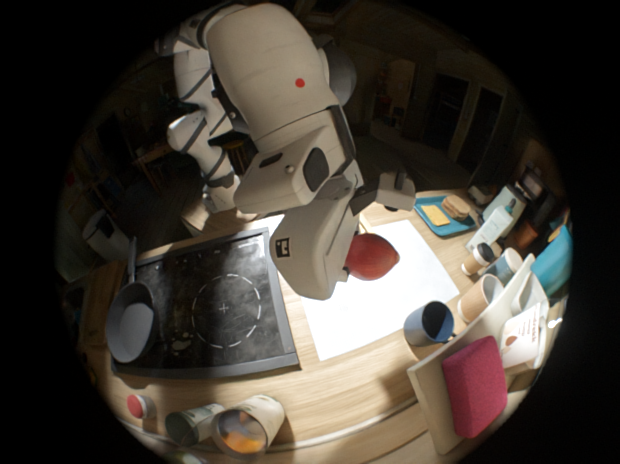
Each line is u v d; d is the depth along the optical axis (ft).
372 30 4.874
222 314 1.145
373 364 0.953
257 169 0.386
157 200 6.526
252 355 0.980
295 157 0.323
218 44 0.192
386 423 0.614
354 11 3.430
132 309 1.050
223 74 0.265
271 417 0.533
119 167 10.198
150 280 1.273
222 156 1.665
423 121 10.873
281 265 0.474
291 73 0.270
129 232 5.213
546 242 1.451
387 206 0.533
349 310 1.195
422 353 0.962
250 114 0.354
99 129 5.740
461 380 0.278
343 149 0.415
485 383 0.237
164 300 1.167
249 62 0.233
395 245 1.562
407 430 0.453
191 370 0.840
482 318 0.451
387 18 3.517
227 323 1.106
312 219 0.457
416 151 9.934
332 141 0.373
